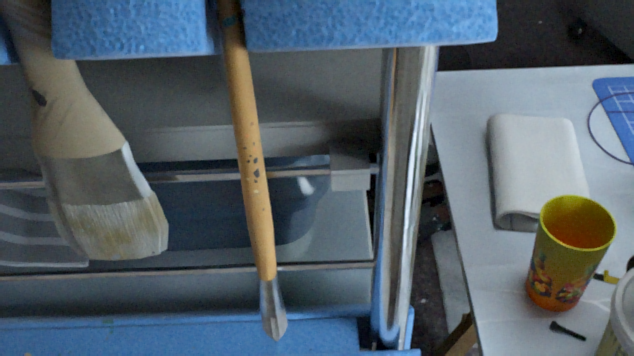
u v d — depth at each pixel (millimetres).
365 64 379
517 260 848
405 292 411
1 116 357
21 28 246
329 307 491
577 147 948
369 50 388
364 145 352
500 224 878
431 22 228
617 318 643
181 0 229
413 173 336
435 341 1661
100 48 228
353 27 228
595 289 813
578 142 996
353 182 346
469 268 842
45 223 512
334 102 356
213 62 385
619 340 645
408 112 306
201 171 347
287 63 382
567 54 2485
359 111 350
